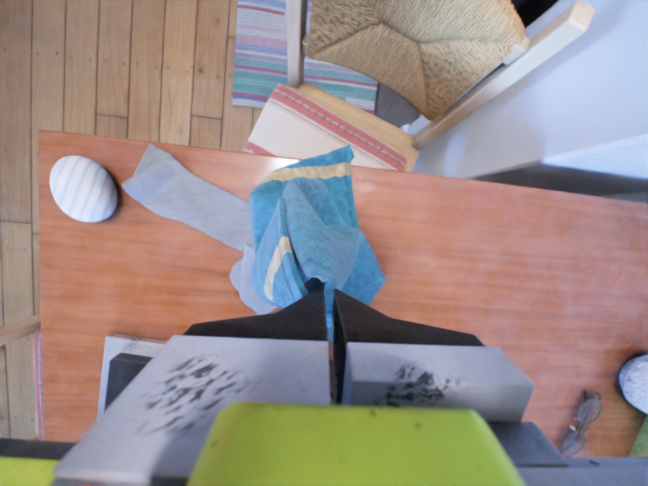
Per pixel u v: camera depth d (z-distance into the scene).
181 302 0.344
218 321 0.067
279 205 0.188
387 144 0.602
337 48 0.460
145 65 0.964
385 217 0.355
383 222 0.356
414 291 0.371
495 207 0.368
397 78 0.479
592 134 0.311
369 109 1.048
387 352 0.055
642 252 0.398
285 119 0.566
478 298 0.381
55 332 0.333
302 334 0.063
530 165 0.403
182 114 0.995
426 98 0.489
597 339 0.408
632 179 0.414
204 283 0.343
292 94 0.565
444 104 0.472
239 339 0.056
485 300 0.382
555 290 0.391
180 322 0.346
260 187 0.315
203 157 0.326
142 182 0.304
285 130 0.570
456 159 0.603
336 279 0.140
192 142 1.009
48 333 0.333
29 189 0.975
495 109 0.486
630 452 0.441
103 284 0.332
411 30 0.380
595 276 0.395
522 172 0.447
